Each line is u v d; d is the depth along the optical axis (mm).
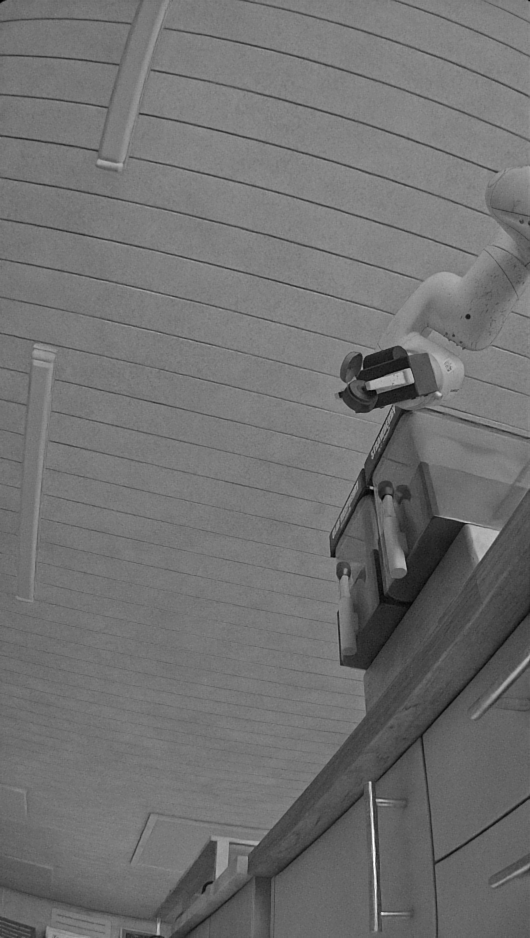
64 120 1614
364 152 1674
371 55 1497
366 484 1364
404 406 869
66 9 1388
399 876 604
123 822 4472
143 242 1851
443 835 554
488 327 876
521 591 522
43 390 2096
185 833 4521
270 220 1807
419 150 1662
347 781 739
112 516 2521
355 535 1439
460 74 1511
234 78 1551
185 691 3263
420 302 905
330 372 2114
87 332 2036
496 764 513
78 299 1964
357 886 687
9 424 2260
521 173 715
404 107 1586
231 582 2737
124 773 3909
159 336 2044
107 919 6586
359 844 721
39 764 3915
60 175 1717
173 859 4955
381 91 1562
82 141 1656
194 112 1612
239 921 1023
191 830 4473
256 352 2075
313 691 3238
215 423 2246
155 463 2357
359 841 724
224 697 3288
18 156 1674
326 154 1682
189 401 2193
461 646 568
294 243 1851
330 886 760
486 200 779
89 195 1758
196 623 2913
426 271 1888
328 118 1617
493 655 578
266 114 1615
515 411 2186
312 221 1806
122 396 2184
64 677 3232
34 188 1738
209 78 1551
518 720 503
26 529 2489
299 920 818
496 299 871
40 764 3913
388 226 1809
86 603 2851
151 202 1775
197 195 1762
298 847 889
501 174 754
